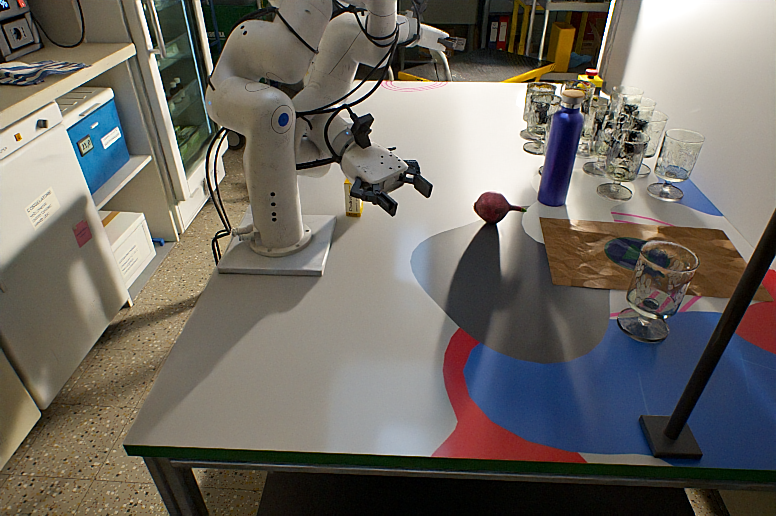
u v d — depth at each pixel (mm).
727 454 672
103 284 1846
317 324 872
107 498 1426
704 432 699
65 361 1660
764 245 502
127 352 1874
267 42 860
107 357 1854
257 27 882
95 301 1804
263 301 920
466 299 925
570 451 675
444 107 1735
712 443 685
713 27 1221
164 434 696
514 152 1440
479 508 1168
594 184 1285
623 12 1750
